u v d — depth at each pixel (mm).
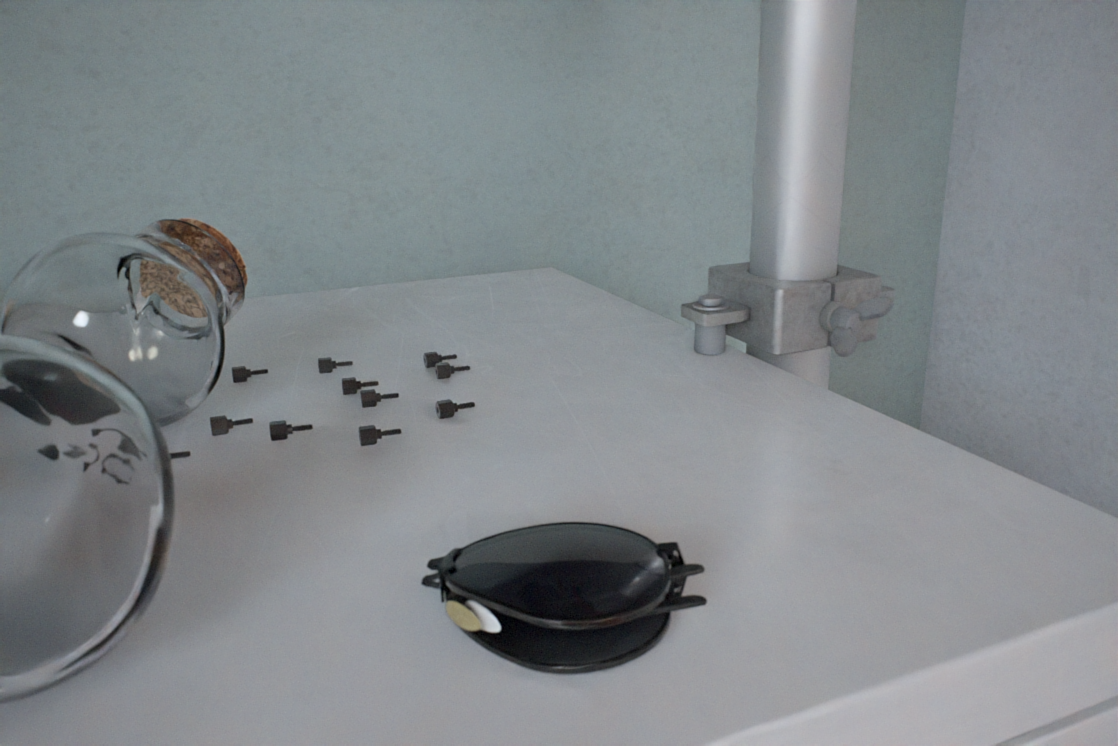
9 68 564
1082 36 749
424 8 655
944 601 245
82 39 576
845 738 210
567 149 729
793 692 209
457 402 404
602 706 206
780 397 403
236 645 231
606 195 754
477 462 339
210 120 618
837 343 437
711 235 806
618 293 784
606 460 339
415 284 643
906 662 219
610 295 600
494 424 377
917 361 951
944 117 877
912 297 924
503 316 551
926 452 341
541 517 296
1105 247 756
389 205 683
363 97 654
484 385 426
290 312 569
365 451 351
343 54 641
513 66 692
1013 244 839
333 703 208
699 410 389
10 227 588
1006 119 827
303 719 203
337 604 248
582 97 722
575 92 718
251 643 231
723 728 198
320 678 217
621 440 358
